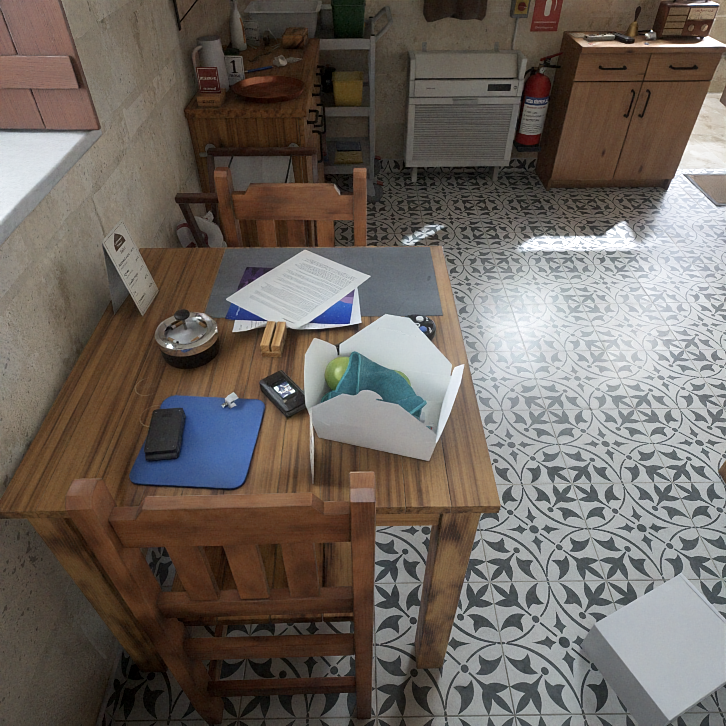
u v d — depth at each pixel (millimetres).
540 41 3135
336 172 3146
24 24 1048
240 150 1893
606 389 2135
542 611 1506
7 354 942
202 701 1176
